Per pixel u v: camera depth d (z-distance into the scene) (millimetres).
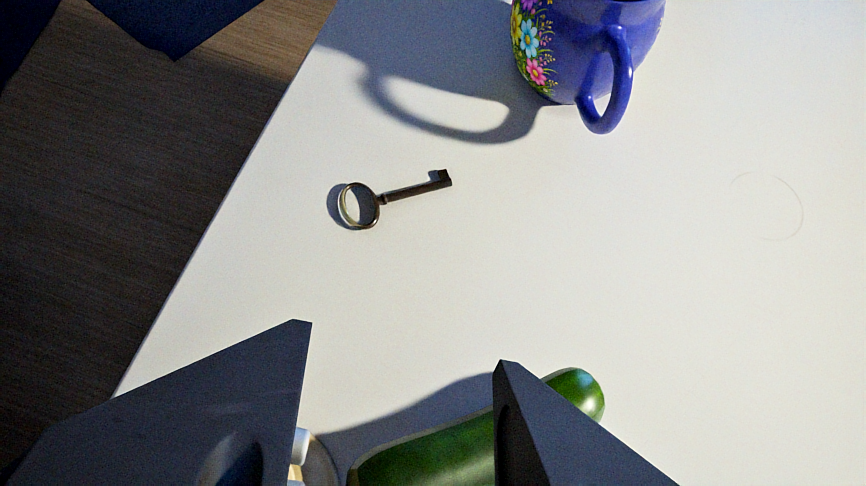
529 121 501
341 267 437
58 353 1127
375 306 427
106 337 1146
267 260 435
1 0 1446
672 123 510
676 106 518
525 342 424
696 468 398
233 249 437
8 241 1208
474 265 445
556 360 421
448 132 491
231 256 434
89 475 82
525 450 119
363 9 537
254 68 1422
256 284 427
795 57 551
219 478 91
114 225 1238
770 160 503
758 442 408
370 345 416
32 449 83
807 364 433
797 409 419
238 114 1368
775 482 398
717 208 480
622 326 434
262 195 456
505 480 127
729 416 413
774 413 416
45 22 1429
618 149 496
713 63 541
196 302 419
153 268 1208
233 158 1321
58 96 1353
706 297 448
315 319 420
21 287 1172
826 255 470
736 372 426
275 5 1504
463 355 418
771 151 506
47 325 1146
